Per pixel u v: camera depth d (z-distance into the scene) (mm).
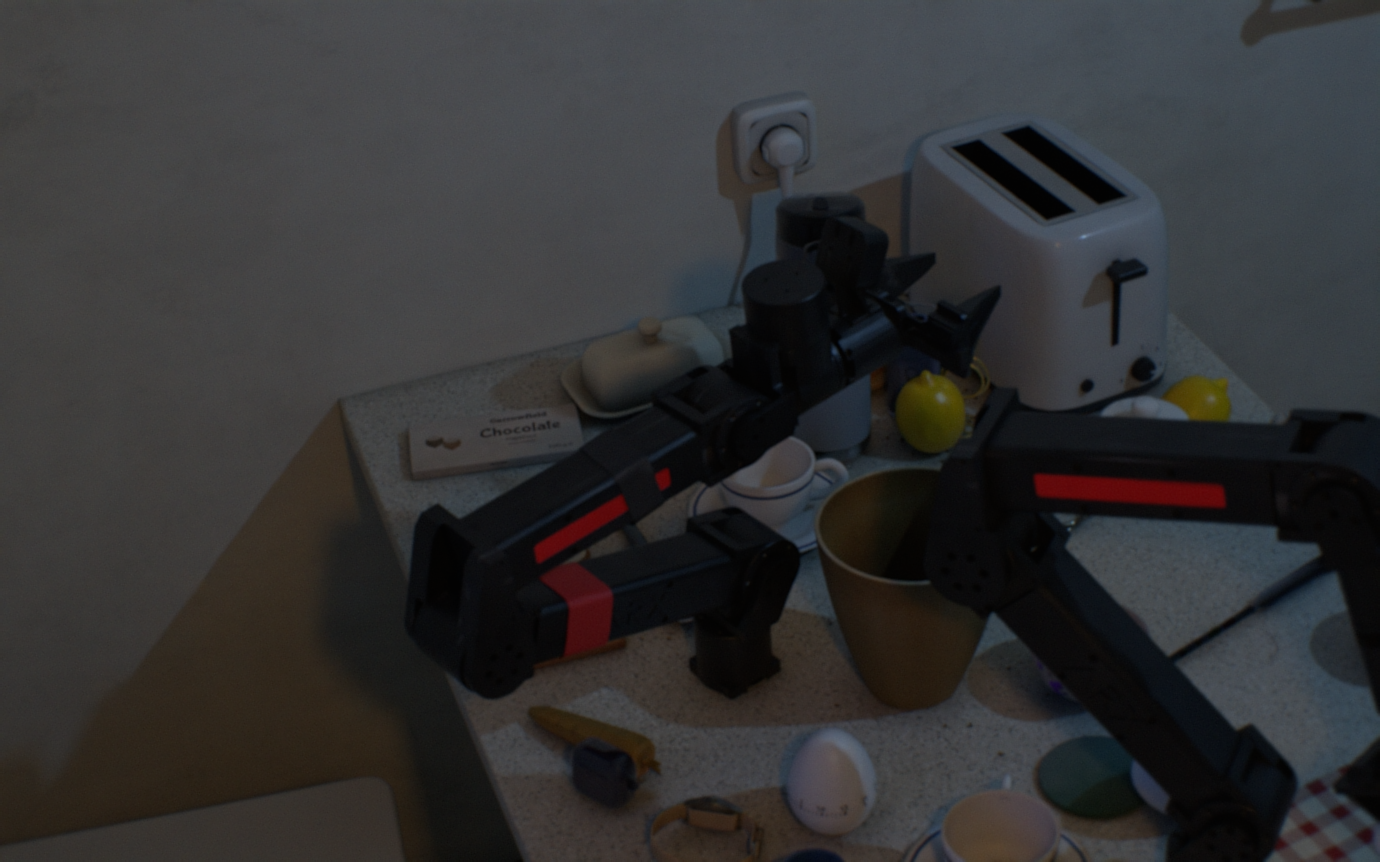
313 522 2269
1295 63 2371
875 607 1675
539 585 1645
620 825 1684
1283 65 2367
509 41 2063
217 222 2061
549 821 1692
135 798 2380
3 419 2091
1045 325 2021
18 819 2343
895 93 2228
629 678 1824
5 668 2238
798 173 2215
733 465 1674
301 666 2359
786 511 1932
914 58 2214
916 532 1793
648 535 1981
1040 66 2267
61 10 1903
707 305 2288
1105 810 1650
